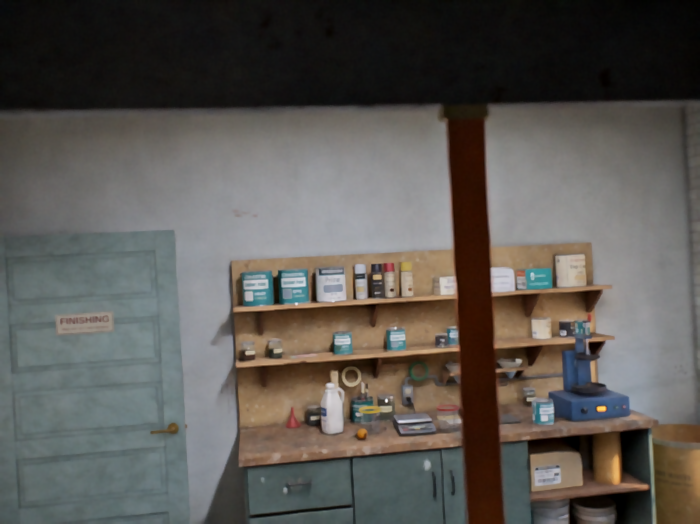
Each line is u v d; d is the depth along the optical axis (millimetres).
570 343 4301
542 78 438
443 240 4229
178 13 405
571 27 442
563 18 441
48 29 394
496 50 434
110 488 3811
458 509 3556
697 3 455
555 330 4286
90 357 3798
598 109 4385
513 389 4244
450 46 429
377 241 4167
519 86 436
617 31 446
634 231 4419
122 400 3822
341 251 4134
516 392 4247
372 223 4163
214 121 4024
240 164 4046
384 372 4123
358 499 3478
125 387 3830
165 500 3853
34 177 3874
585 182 4370
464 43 431
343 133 4138
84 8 397
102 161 3930
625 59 447
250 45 411
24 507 3748
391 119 4183
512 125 4298
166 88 404
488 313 424
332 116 4129
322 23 417
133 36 401
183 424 3869
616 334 4398
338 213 4132
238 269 3996
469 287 422
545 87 439
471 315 422
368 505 3485
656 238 4441
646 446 3765
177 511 3863
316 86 417
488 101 433
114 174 3939
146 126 3967
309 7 416
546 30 439
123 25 400
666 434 4358
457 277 421
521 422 3794
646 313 4429
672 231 4458
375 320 4033
